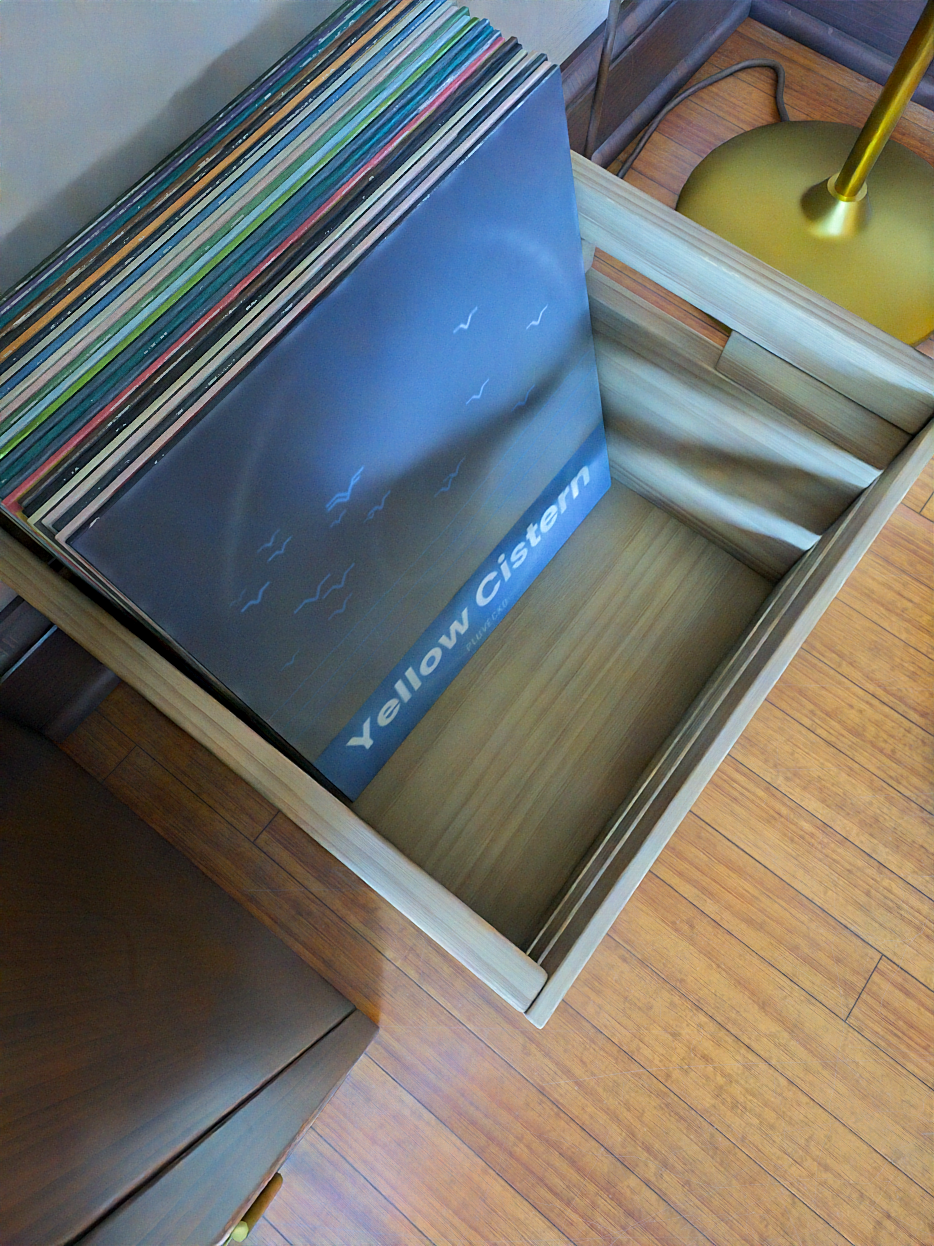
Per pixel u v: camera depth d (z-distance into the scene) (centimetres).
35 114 35.1
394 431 43.4
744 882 58.2
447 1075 54.1
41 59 34.0
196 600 38.3
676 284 47.1
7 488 32.6
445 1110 53.5
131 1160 18.7
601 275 52.7
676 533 65.7
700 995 55.8
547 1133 53.1
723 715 38.5
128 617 42.3
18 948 24.2
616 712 61.0
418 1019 55.1
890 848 59.0
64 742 60.9
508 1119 53.3
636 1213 51.8
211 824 59.1
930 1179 52.6
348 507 43.4
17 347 34.7
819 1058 54.7
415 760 59.7
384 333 39.6
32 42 33.4
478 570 56.8
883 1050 54.9
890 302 71.3
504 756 59.8
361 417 41.0
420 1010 55.3
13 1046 19.3
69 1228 15.2
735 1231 51.6
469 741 60.2
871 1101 54.0
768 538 60.2
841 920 57.4
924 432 42.4
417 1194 52.0
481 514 53.8
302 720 49.1
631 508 66.4
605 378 57.8
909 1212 52.1
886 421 45.4
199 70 40.2
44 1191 15.6
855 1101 53.9
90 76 36.0
